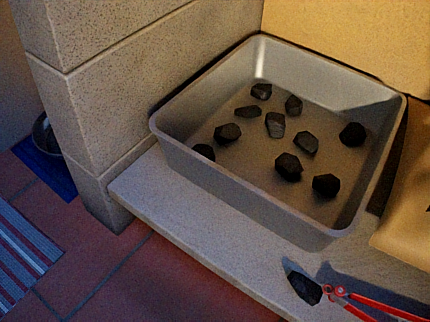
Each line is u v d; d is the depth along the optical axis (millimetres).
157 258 647
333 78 656
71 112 446
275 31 780
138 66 498
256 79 759
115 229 657
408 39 591
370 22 624
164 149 544
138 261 641
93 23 394
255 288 443
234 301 586
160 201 543
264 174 578
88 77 427
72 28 372
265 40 711
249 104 702
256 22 759
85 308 571
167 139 502
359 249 478
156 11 475
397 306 410
